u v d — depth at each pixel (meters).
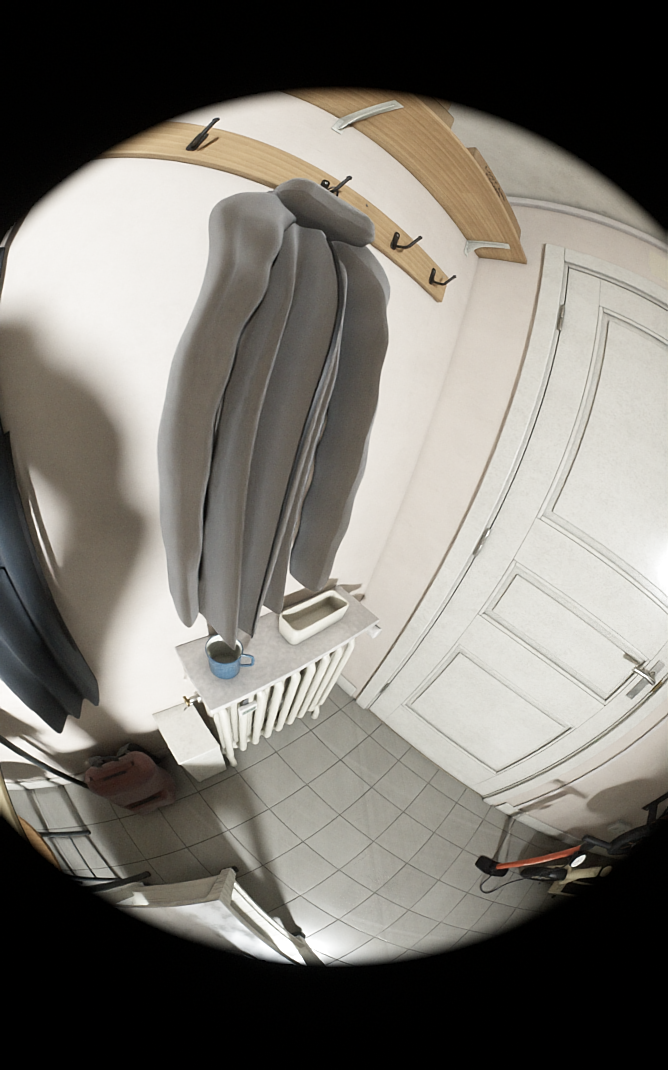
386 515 0.909
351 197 0.230
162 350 0.264
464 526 0.781
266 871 0.389
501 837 0.523
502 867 0.318
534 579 0.672
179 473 0.248
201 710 0.748
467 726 0.854
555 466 0.577
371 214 0.273
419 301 0.501
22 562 0.192
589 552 0.536
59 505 0.252
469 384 0.695
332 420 0.405
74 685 0.301
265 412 0.331
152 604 0.449
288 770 0.855
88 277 0.128
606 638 0.497
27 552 0.204
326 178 0.181
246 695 0.499
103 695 0.423
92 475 0.277
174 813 0.504
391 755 1.008
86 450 0.256
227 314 0.198
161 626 0.487
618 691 0.435
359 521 0.812
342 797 0.780
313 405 0.291
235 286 0.182
